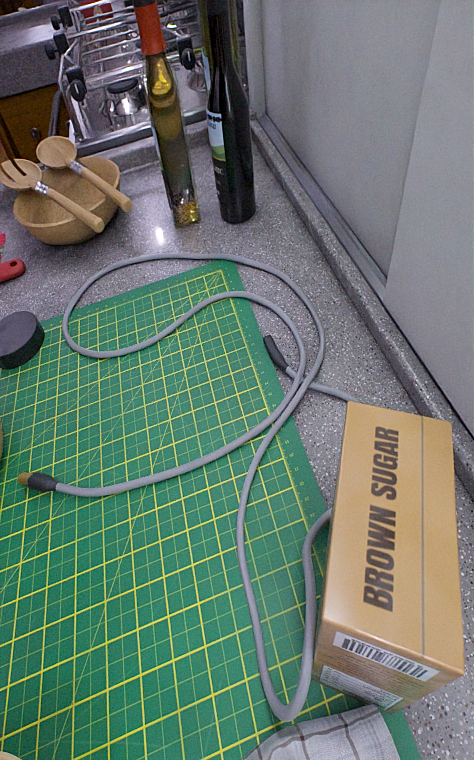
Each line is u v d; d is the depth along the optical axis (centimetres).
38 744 26.2
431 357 35.0
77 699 27.2
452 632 14.7
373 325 41.4
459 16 24.1
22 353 45.9
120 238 59.9
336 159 48.9
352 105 42.3
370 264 45.3
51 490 35.7
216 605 29.4
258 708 25.7
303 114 55.8
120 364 44.6
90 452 38.5
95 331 48.3
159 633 28.8
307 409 38.3
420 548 16.5
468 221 27.0
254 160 68.3
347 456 19.2
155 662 27.8
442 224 29.6
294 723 25.0
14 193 68.7
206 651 27.8
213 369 42.4
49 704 27.3
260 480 34.6
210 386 41.2
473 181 25.8
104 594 30.9
